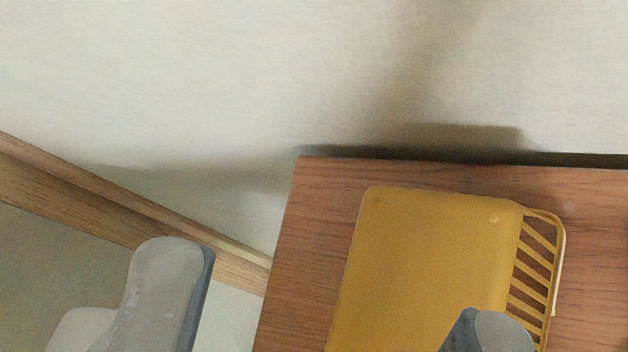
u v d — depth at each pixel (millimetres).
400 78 462
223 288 1353
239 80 527
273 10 411
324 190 600
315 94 521
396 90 482
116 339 101
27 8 485
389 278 455
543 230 501
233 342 1389
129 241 1117
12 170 929
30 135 840
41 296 992
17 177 936
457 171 548
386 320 446
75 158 907
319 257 580
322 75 485
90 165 928
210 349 1328
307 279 578
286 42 448
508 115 481
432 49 414
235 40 462
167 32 473
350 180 591
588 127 472
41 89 656
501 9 358
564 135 493
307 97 530
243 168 771
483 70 426
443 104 488
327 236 583
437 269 441
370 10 387
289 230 603
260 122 610
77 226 1026
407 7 375
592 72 399
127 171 914
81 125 746
